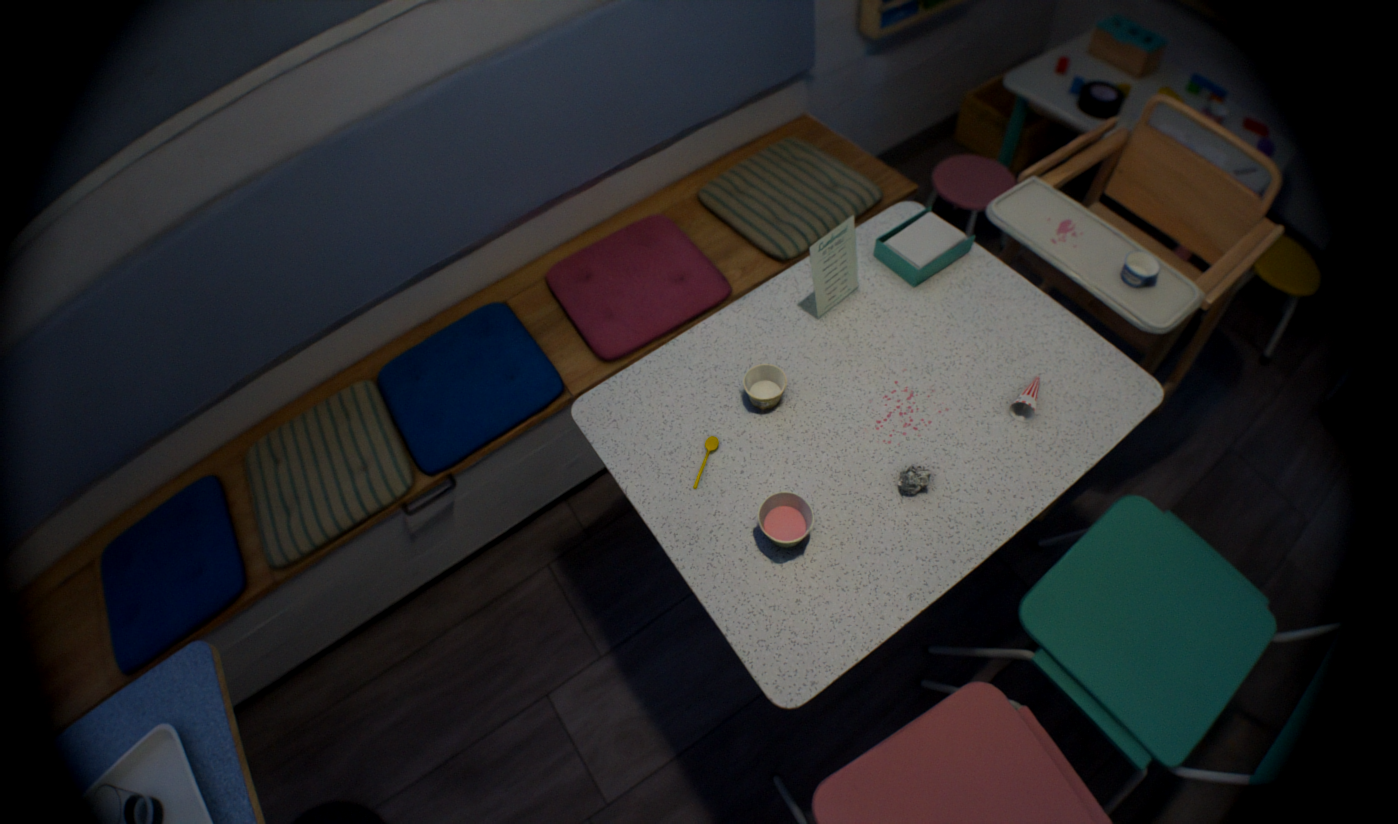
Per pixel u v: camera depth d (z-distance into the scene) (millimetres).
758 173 1665
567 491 1806
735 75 1572
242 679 1466
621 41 1347
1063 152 1154
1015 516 846
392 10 1083
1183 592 1006
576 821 1367
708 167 1773
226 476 1444
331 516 1297
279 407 1526
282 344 1376
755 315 1091
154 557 1302
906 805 916
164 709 859
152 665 1220
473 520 1567
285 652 1495
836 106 1957
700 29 1429
